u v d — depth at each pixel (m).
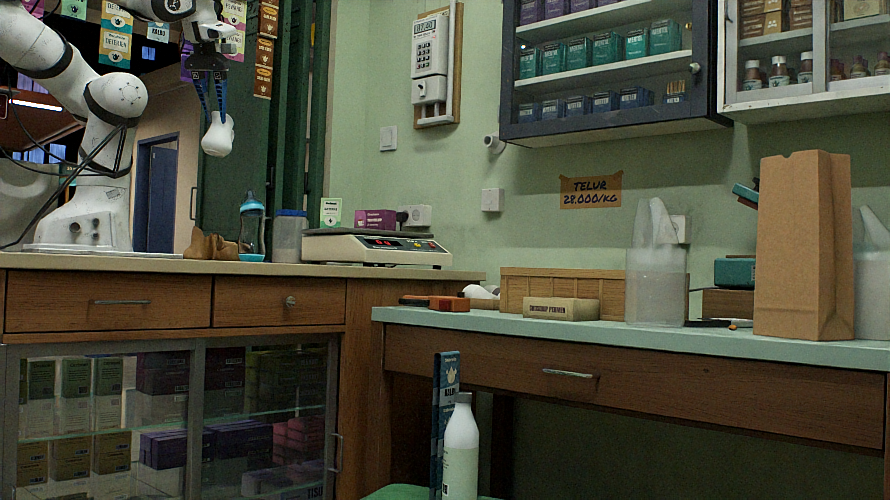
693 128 1.855
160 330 1.556
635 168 2.006
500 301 1.802
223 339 1.689
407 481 2.074
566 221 2.150
